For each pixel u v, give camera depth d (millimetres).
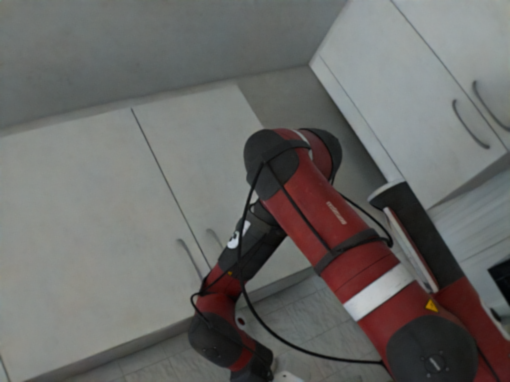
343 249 660
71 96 1759
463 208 1818
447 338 615
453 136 1391
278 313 1694
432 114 1433
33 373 1092
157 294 1286
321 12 2001
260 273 1406
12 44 1384
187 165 1507
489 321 778
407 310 627
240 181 1537
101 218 1340
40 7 1311
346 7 2021
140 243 1340
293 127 2137
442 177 1475
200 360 1534
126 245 1325
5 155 1337
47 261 1235
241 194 1515
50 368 1111
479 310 785
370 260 656
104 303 1231
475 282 1866
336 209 689
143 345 1414
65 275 1233
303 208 700
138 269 1303
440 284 807
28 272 1206
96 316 1208
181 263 1349
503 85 1195
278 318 1685
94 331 1188
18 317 1144
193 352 1540
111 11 1466
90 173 1395
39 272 1215
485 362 738
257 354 867
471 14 1204
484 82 1242
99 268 1271
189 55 1874
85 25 1467
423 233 833
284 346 1641
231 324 951
